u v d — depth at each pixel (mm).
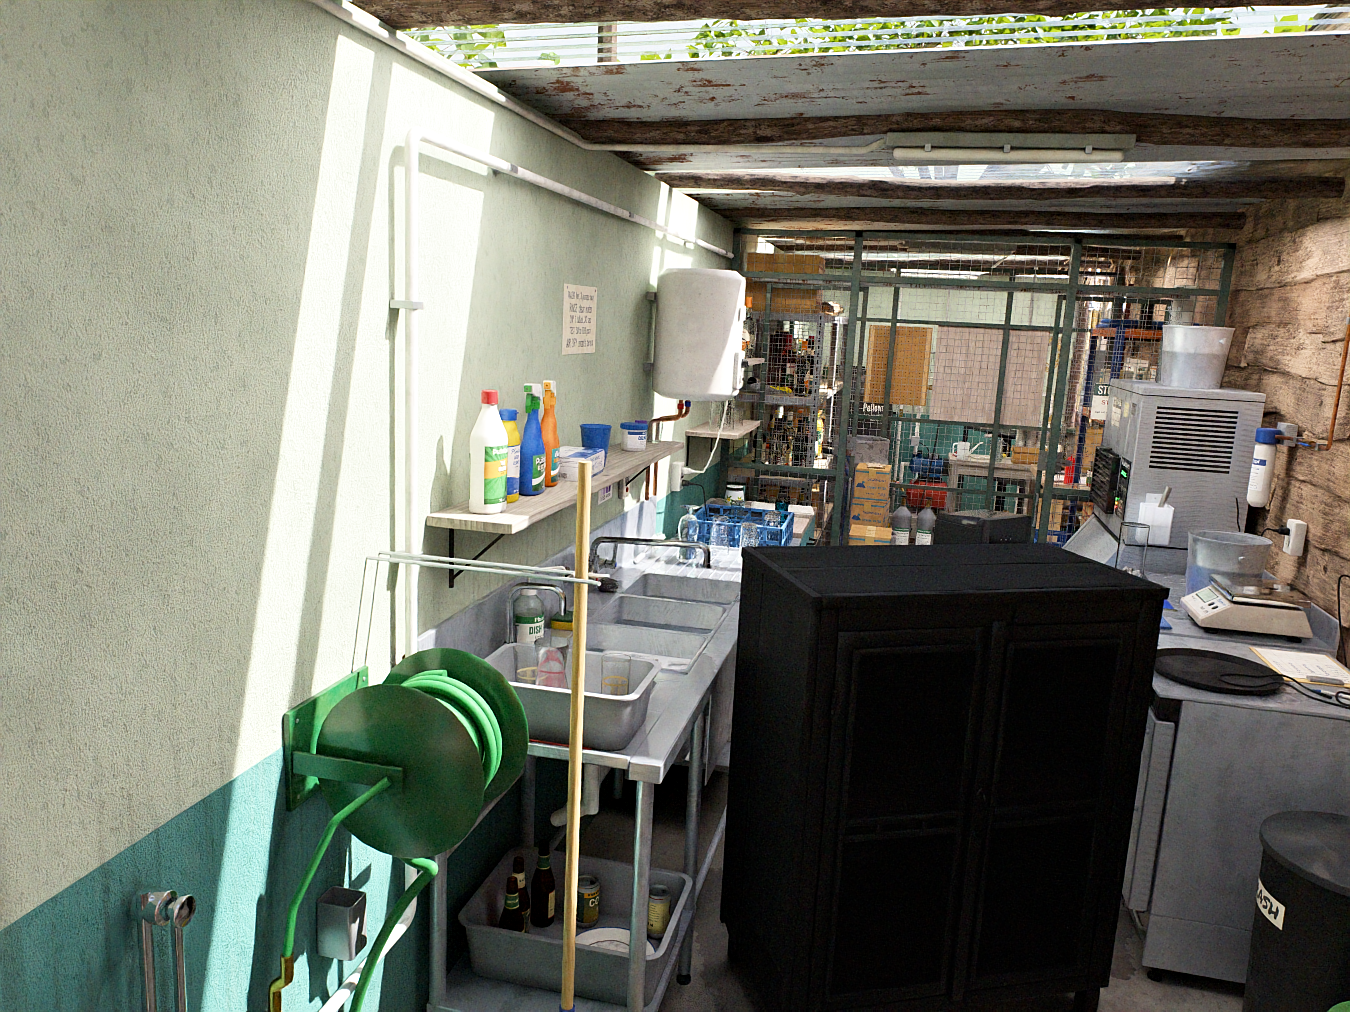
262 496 1617
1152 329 5252
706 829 3653
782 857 2450
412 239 1926
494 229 2387
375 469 1953
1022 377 7356
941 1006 2586
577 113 2802
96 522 1289
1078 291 4869
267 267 1577
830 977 2466
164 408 1388
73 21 1186
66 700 1268
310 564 1767
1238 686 2817
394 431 2012
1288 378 3977
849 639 2311
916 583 2424
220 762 1575
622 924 2670
